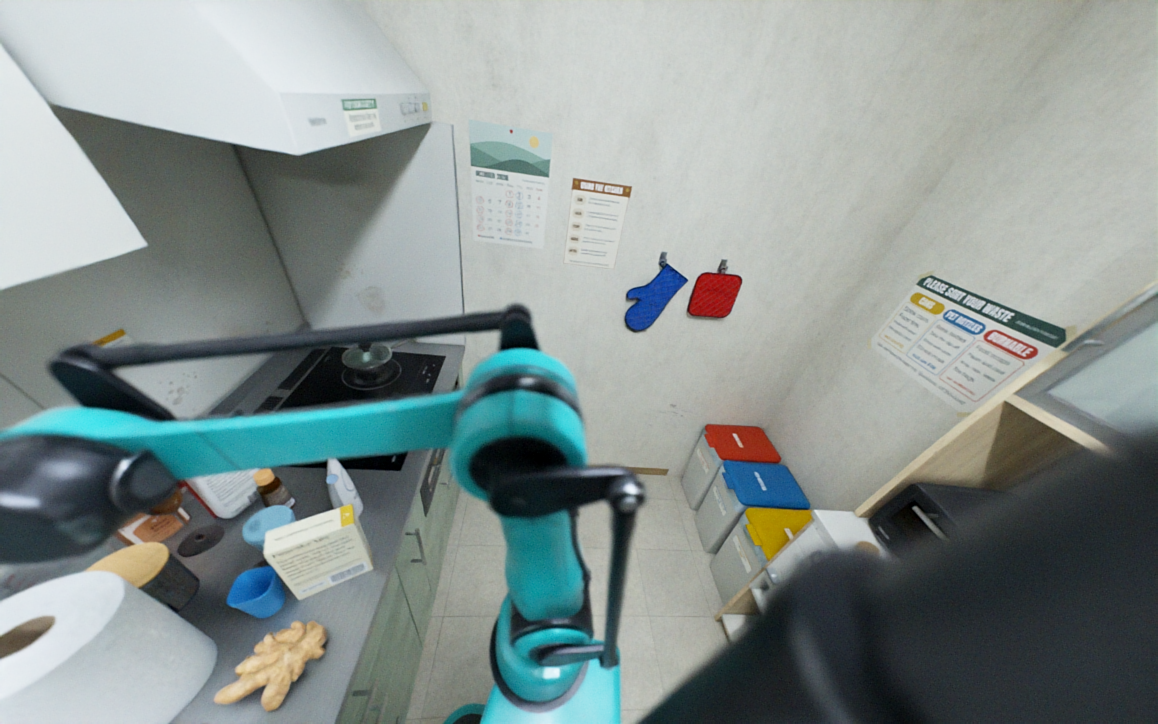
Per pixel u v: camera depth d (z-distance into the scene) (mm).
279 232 1290
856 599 82
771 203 1298
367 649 823
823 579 88
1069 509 53
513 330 287
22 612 528
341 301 1458
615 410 1909
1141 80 953
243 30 486
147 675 588
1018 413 854
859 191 1289
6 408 729
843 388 1571
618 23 998
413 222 1283
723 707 109
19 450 251
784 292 1519
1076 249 987
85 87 474
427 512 1232
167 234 959
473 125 1118
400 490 1022
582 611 465
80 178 506
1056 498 54
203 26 440
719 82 1083
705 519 1915
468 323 288
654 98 1098
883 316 1425
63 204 492
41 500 243
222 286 1116
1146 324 687
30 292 744
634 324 1540
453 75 1048
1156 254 890
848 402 1543
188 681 655
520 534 330
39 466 250
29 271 467
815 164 1229
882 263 1449
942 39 1067
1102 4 1032
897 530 1004
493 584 1652
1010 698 57
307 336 288
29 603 535
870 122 1168
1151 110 932
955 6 1032
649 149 1178
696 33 1018
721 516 1757
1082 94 1026
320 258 1350
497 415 228
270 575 764
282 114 486
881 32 1046
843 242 1399
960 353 1178
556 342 1627
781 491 1660
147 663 583
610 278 1447
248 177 1186
